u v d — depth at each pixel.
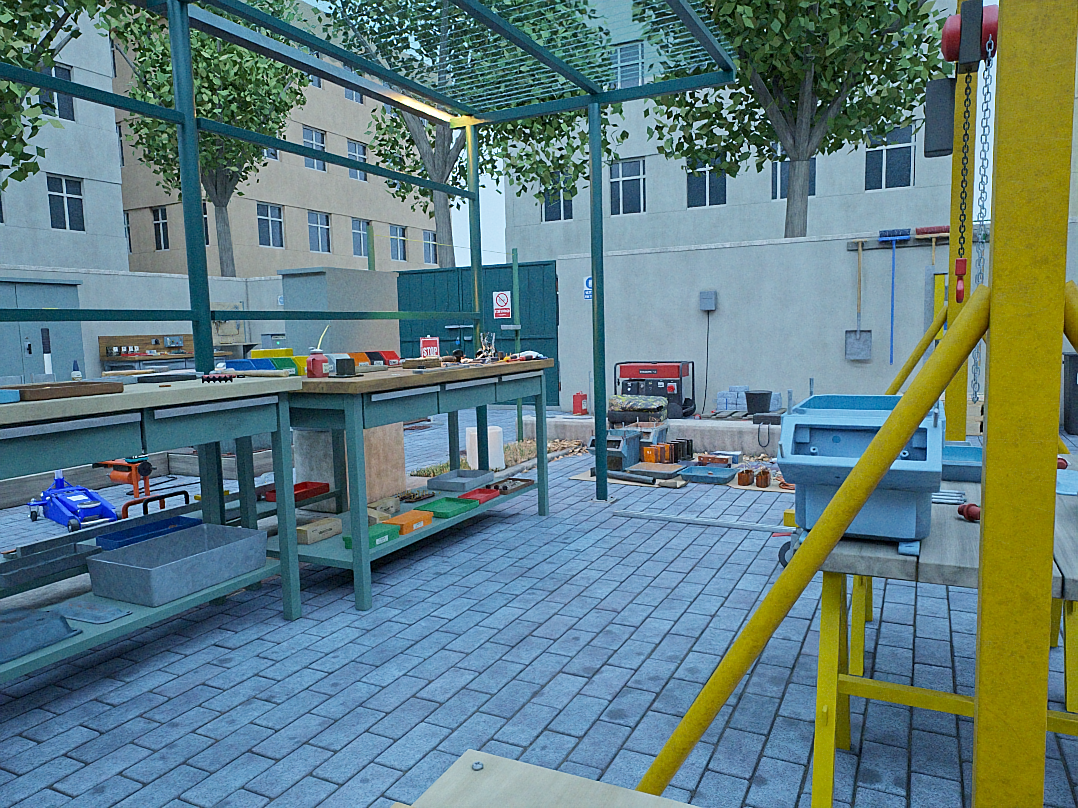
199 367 2.918
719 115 11.881
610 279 8.704
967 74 2.437
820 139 10.199
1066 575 1.237
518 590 2.976
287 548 2.696
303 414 2.890
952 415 2.767
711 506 4.246
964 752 1.798
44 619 2.117
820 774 1.468
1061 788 1.653
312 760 1.837
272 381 2.559
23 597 2.942
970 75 2.427
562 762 1.807
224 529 2.804
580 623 2.632
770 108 10.146
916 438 1.340
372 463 4.364
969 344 0.908
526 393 3.898
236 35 3.326
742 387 7.835
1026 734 0.906
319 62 3.665
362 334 4.261
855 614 2.234
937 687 2.113
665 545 3.543
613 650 2.406
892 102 10.594
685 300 8.340
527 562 3.324
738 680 1.086
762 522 3.879
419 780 1.740
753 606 2.755
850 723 1.822
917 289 7.318
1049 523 0.873
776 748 1.833
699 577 3.072
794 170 10.300
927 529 1.392
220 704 2.128
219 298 10.840
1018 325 0.866
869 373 7.587
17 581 2.522
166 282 10.082
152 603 2.326
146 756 1.880
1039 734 0.900
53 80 2.389
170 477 5.530
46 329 4.360
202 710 2.097
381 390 2.858
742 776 1.726
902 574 1.346
